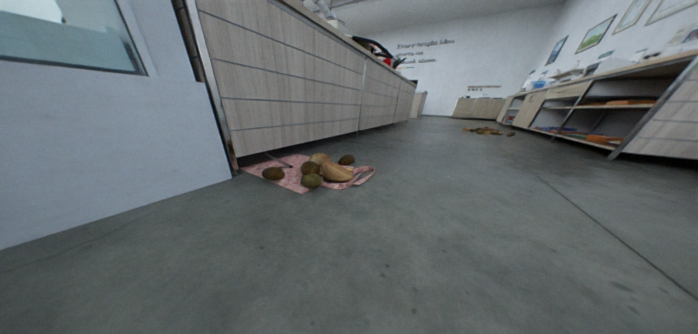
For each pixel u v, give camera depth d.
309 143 1.453
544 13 5.040
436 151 1.366
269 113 0.822
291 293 0.302
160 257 0.359
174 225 0.451
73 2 0.526
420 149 1.409
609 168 1.113
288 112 0.916
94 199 0.444
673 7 1.935
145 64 0.463
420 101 4.433
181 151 0.566
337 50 1.100
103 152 0.434
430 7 5.309
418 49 6.774
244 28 0.636
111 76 0.411
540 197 0.688
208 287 0.306
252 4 0.630
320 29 0.932
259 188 0.663
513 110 4.001
